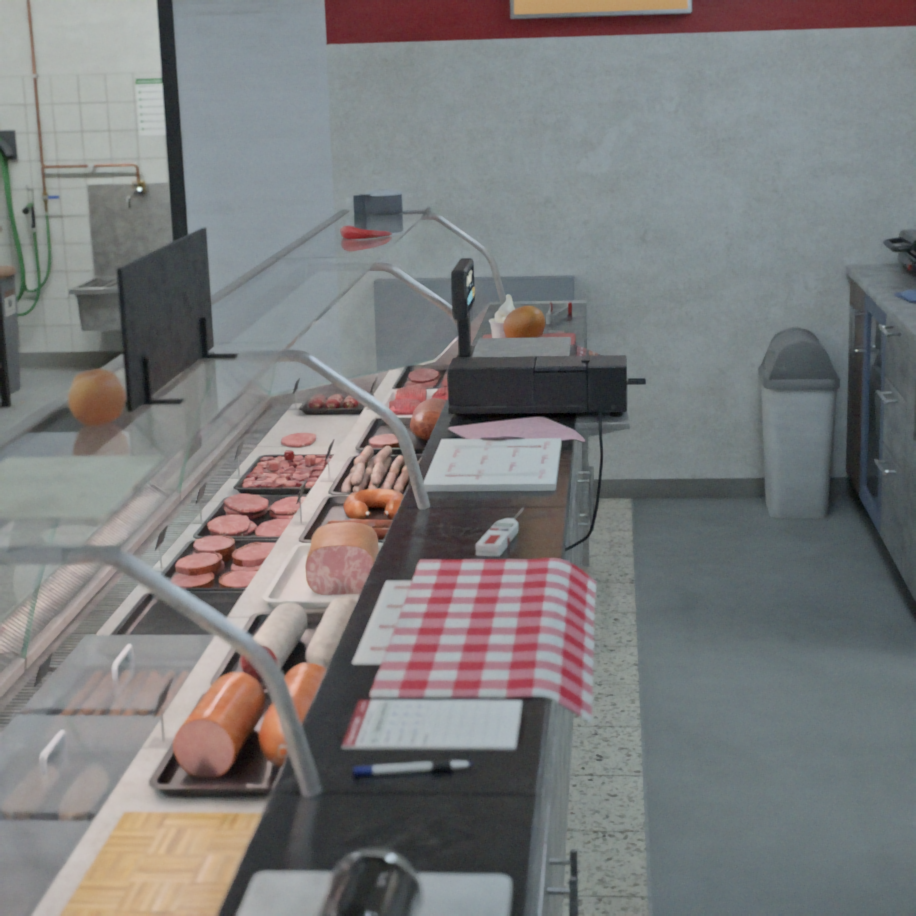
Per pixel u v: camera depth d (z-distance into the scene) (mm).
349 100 6339
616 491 6597
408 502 3189
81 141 9284
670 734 4373
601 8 6095
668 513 6374
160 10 6317
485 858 1799
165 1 6308
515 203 6376
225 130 6405
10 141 9297
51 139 9296
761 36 6159
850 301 6308
